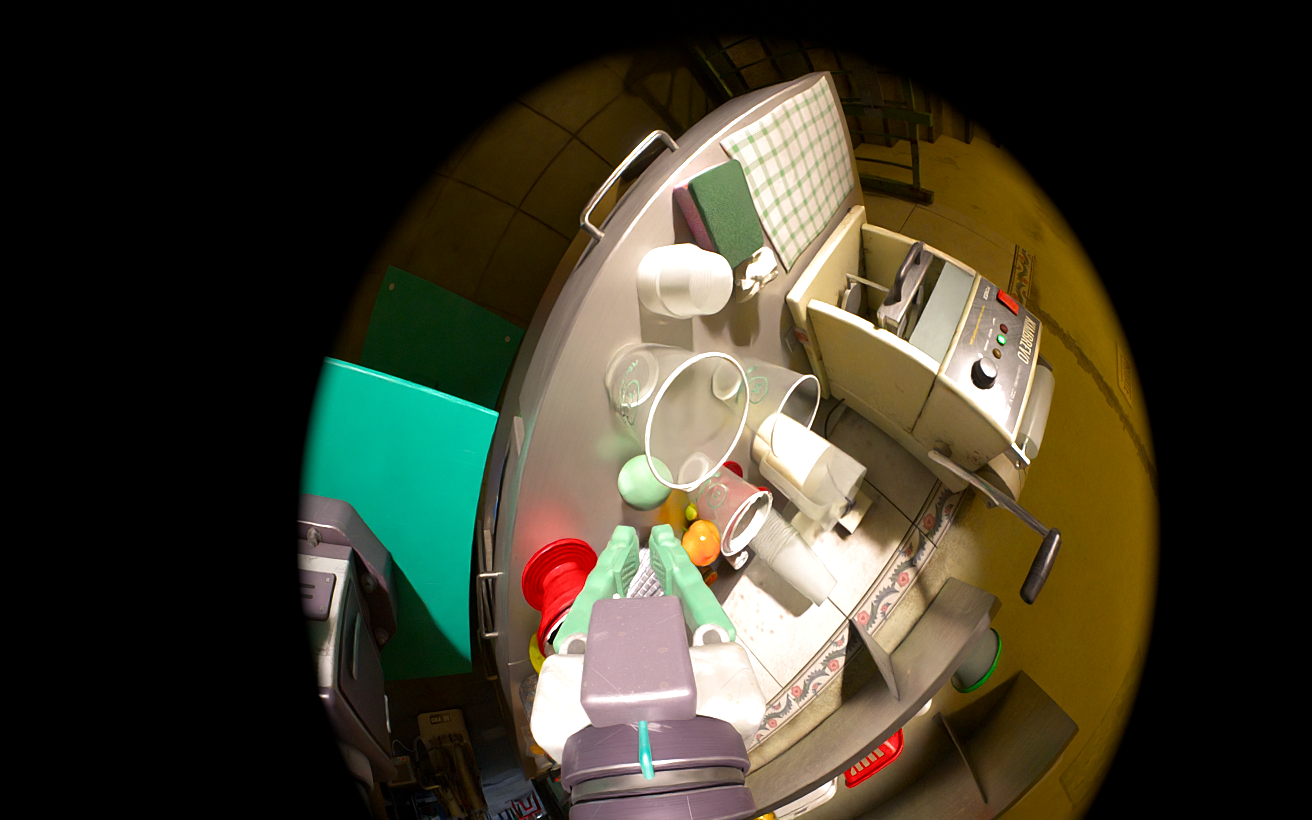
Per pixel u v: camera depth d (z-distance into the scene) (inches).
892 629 18.59
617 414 9.21
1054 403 8.23
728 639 4.37
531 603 10.28
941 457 11.77
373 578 3.03
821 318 11.26
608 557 5.87
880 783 17.18
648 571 14.94
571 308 6.00
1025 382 5.06
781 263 9.31
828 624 21.72
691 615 5.14
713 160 3.95
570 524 10.37
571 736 2.05
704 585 5.66
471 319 13.75
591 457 9.42
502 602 9.99
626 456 10.84
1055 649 8.31
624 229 4.76
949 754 13.49
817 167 5.37
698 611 4.97
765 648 24.92
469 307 12.61
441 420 5.26
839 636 21.02
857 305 13.25
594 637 2.44
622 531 6.31
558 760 2.22
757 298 10.10
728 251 6.43
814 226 8.37
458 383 16.69
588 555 12.09
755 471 21.06
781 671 23.92
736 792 2.04
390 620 4.13
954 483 13.73
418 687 22.75
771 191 5.89
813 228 8.44
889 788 16.53
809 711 22.13
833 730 17.67
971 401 7.08
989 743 9.71
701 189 4.15
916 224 13.46
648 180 4.95
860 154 13.93
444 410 5.20
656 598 3.13
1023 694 8.94
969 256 10.71
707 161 3.91
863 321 9.56
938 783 12.07
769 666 24.62
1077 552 7.40
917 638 15.54
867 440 20.03
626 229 4.69
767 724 24.32
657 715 2.16
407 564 5.58
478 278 11.46
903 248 7.94
